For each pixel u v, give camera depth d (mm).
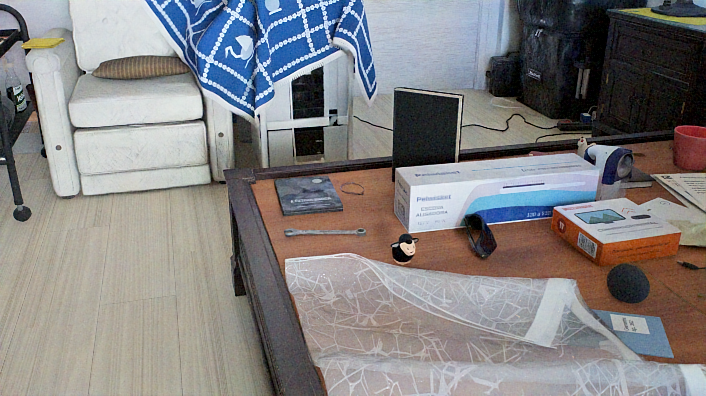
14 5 3028
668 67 2519
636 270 1169
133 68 2355
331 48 2299
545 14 3124
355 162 1762
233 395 1420
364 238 1399
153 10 2511
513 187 1437
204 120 2501
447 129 1566
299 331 1074
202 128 2360
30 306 1734
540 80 3305
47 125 2225
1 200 2358
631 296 1154
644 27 2612
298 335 1064
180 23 2509
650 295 1196
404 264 1297
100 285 1830
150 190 2443
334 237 1402
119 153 2310
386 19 3512
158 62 2387
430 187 1390
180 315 1697
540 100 3337
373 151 2835
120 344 1584
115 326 1652
